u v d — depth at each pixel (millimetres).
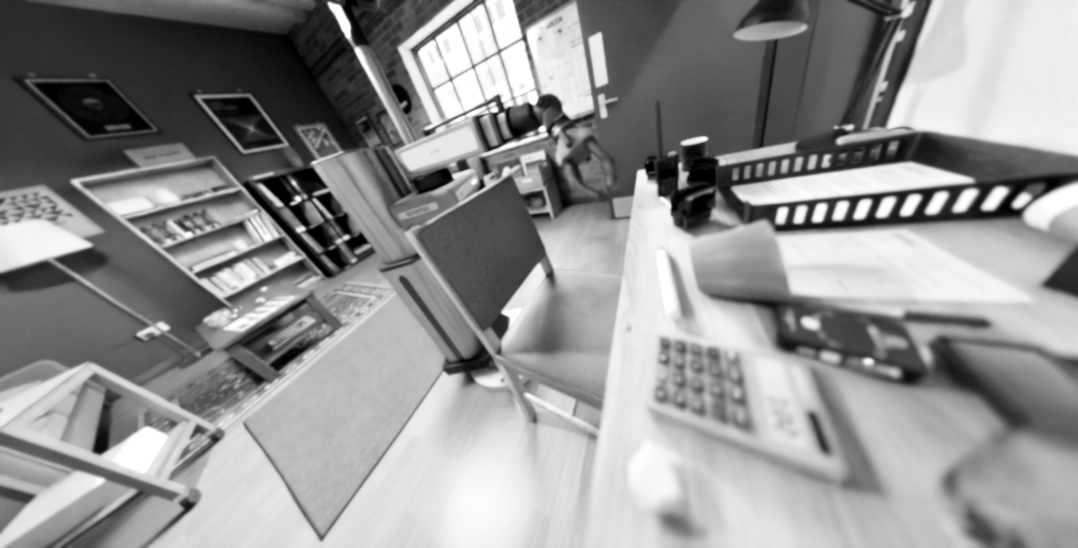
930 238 323
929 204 332
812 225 396
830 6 1235
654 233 537
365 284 2679
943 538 147
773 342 270
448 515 764
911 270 292
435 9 2322
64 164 1972
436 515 773
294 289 1969
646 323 342
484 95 2818
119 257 2152
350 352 1665
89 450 1362
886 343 221
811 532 162
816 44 1318
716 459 205
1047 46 384
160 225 2212
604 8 1466
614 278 812
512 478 797
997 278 258
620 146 1857
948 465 168
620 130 1797
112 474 897
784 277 262
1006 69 430
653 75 1546
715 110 1518
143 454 1058
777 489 182
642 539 180
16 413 799
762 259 274
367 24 2646
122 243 2167
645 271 437
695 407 227
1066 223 259
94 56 2102
